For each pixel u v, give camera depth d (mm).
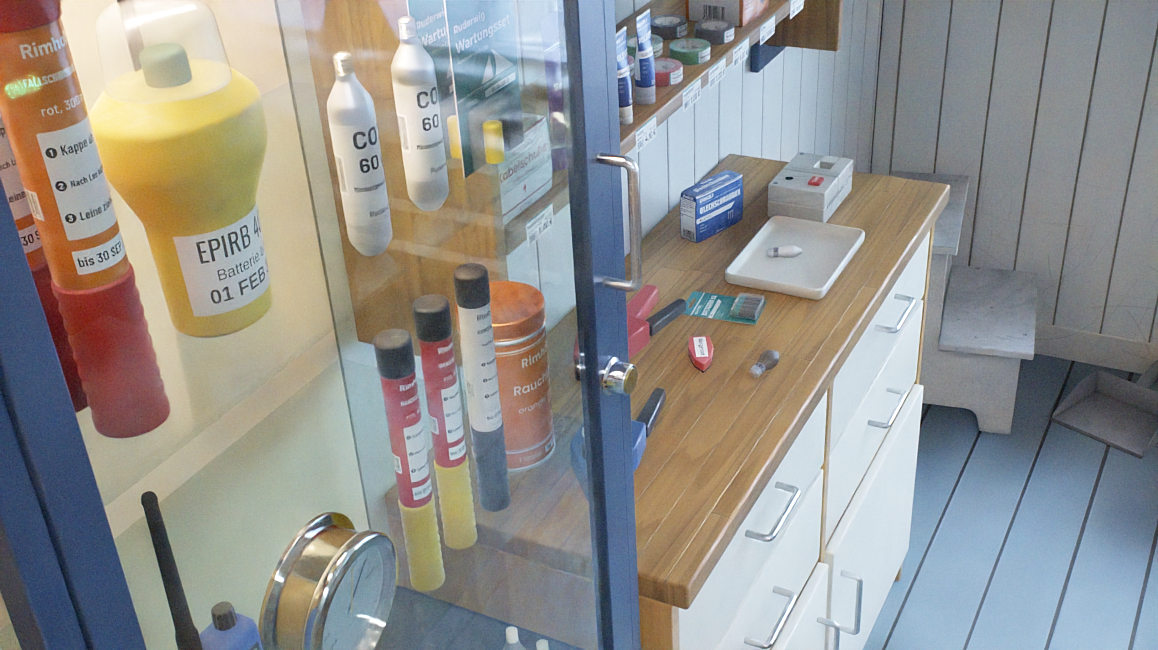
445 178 997
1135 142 3084
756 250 2098
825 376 1785
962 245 3410
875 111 3348
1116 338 3328
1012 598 2678
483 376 1124
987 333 3079
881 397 2234
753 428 1685
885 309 2125
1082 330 3368
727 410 1723
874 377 2176
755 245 2107
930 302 3038
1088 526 2856
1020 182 3257
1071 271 3305
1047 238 3293
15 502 628
